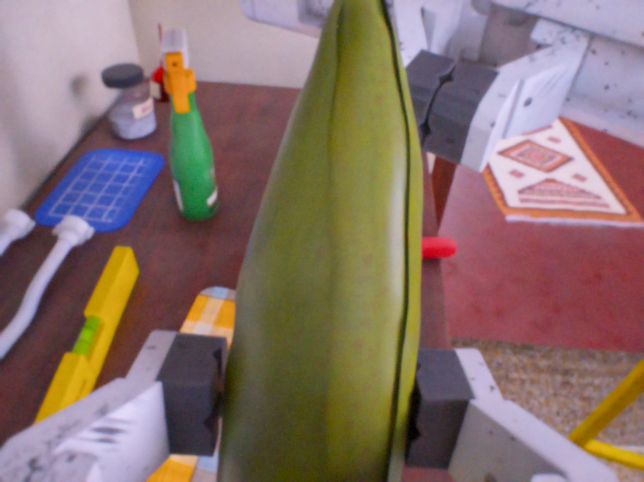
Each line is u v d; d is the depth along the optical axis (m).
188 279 0.520
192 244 0.561
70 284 0.506
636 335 1.451
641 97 0.122
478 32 0.132
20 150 0.601
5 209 0.585
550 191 2.006
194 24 0.855
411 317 0.076
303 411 0.071
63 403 0.364
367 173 0.073
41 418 0.352
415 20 0.118
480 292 1.565
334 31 0.076
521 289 1.582
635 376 0.791
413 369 0.080
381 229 0.073
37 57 0.608
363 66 0.075
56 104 0.668
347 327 0.071
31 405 0.400
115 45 0.816
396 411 0.076
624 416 1.240
